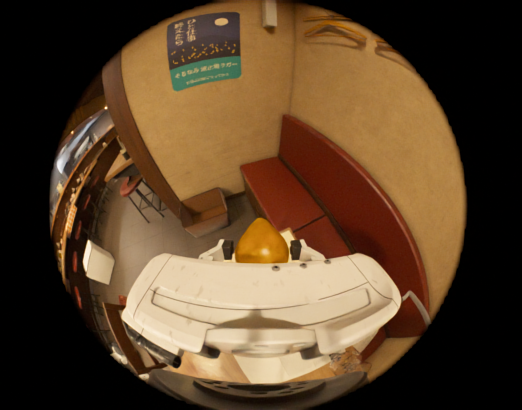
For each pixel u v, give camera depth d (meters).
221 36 0.233
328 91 0.467
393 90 0.142
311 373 0.138
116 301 0.593
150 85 0.318
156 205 1.410
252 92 0.653
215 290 0.068
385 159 0.373
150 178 0.788
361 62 0.167
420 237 0.239
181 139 0.719
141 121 0.461
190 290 0.065
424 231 0.216
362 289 0.057
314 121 0.698
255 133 0.939
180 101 0.514
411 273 0.234
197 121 0.677
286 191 0.947
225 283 0.074
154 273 0.071
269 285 0.073
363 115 0.374
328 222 0.801
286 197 0.917
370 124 0.366
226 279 0.077
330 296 0.058
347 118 0.470
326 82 0.434
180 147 0.760
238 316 0.054
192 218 1.304
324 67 0.364
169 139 0.672
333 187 0.701
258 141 1.013
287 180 1.010
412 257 0.246
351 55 0.173
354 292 0.058
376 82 0.191
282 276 0.080
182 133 0.690
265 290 0.069
